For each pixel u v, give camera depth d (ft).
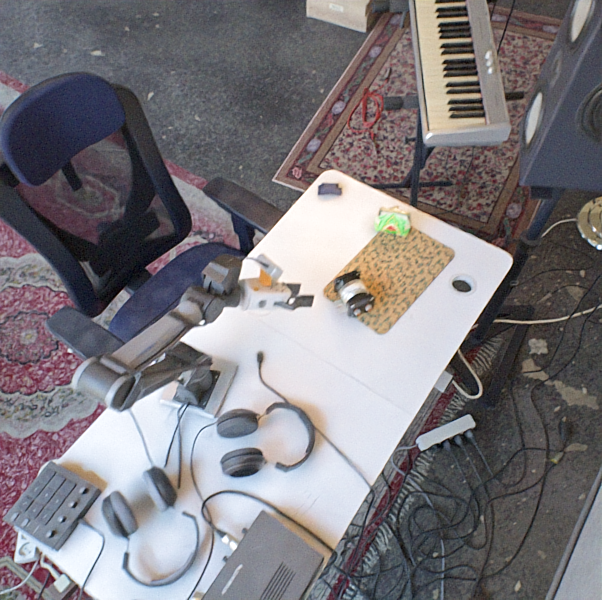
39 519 4.158
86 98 4.798
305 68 10.724
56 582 6.336
